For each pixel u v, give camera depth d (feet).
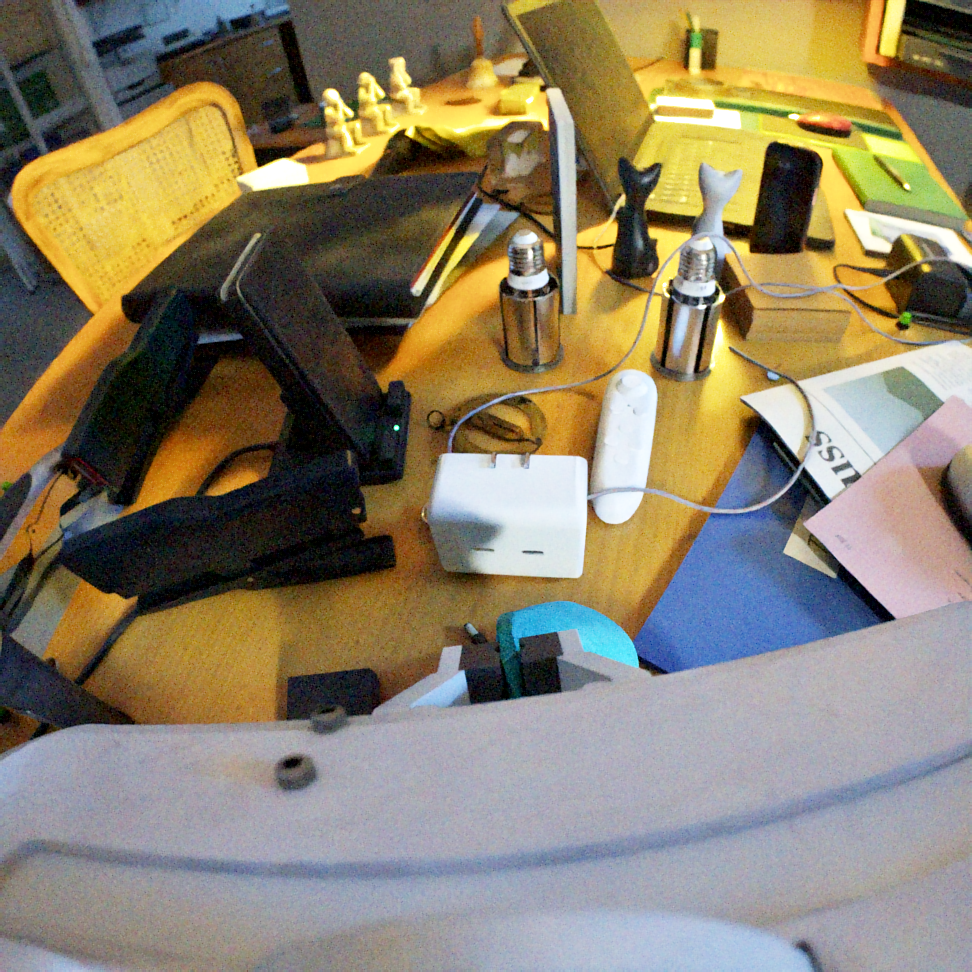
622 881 0.167
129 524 0.920
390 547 1.145
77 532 1.293
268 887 0.185
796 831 0.167
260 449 1.351
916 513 0.941
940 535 0.902
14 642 0.692
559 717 0.269
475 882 0.180
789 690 0.244
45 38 5.542
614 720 0.257
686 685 0.273
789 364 1.347
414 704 0.360
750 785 0.189
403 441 1.284
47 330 7.403
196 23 9.574
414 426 1.360
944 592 0.831
